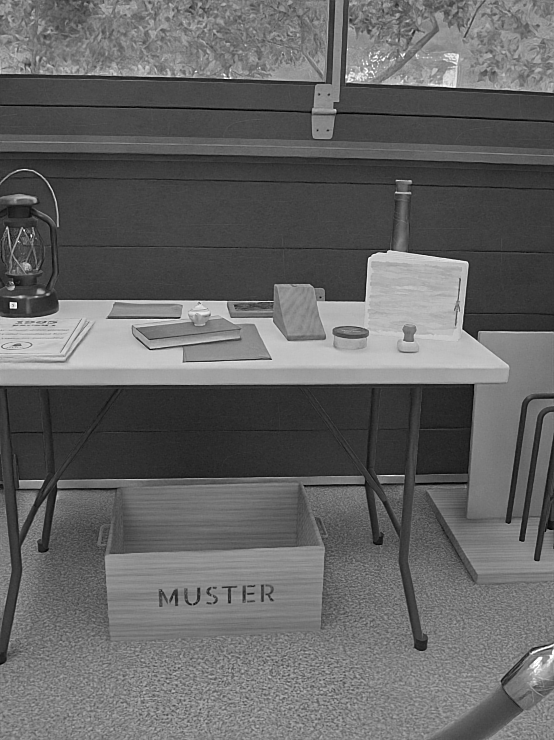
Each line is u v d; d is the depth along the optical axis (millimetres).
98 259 2270
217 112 2167
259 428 2494
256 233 2289
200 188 2232
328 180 2258
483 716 550
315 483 2575
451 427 2557
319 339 1648
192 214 2254
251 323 1769
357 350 1575
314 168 2243
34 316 1779
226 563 1733
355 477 2582
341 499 2503
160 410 2442
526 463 2296
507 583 2041
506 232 2359
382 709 1571
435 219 2326
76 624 1819
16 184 2179
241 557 1733
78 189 2200
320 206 2281
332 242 2319
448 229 2339
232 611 1777
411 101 2207
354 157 2189
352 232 2315
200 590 1748
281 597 1782
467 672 1688
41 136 2141
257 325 1761
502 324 2456
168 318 1802
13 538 1621
